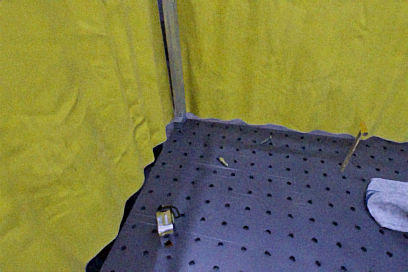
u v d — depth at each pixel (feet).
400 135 2.494
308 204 1.973
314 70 2.237
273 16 2.041
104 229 1.629
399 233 1.779
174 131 2.694
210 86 2.606
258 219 1.871
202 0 2.072
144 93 2.110
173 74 2.418
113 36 1.544
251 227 1.820
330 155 2.404
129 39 1.692
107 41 1.403
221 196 2.035
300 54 2.209
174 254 1.666
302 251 1.681
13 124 0.968
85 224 1.485
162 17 6.483
